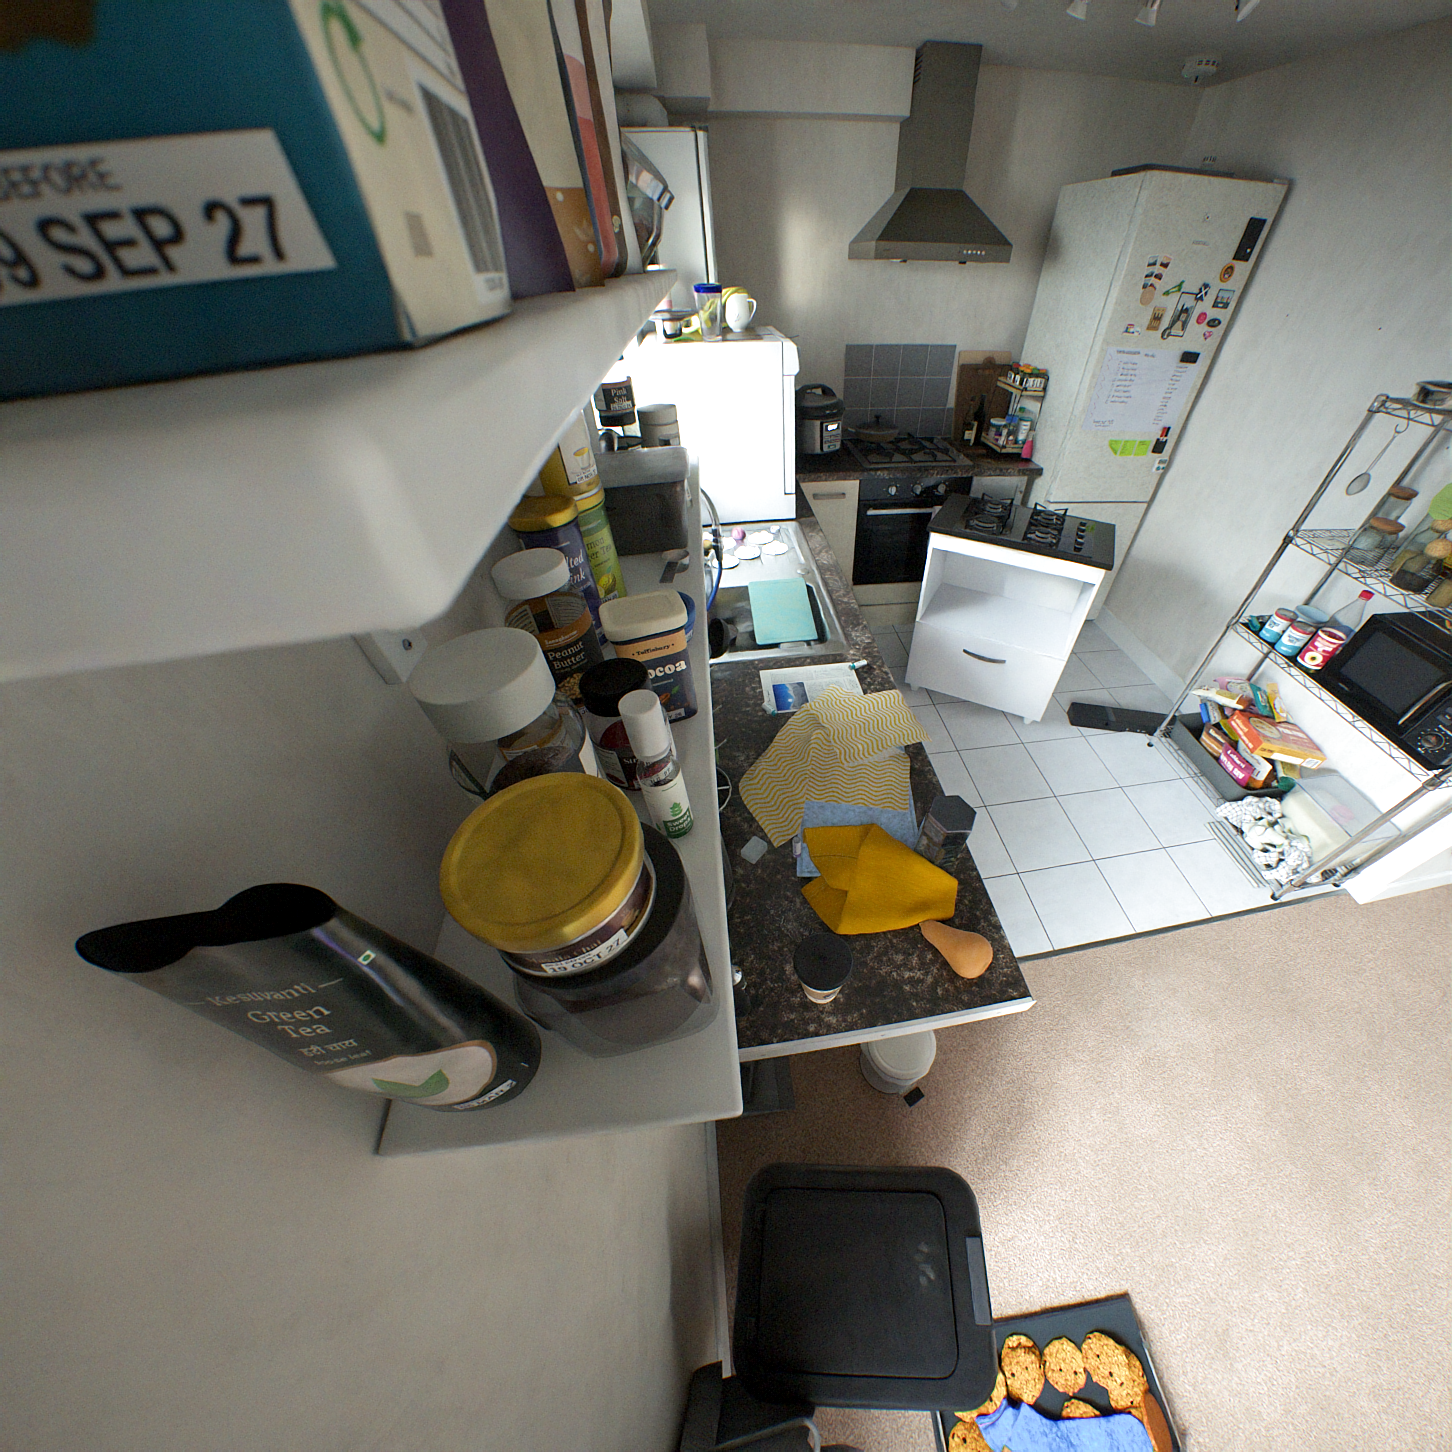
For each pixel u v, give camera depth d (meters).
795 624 1.523
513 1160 0.376
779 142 1.888
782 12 1.414
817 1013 0.745
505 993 0.301
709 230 1.699
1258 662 2.079
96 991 0.143
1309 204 1.631
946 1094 1.432
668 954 0.224
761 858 0.930
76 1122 0.133
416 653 0.323
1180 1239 1.180
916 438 2.652
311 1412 0.184
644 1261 0.642
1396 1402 0.963
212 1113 0.172
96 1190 0.134
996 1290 1.131
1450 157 1.271
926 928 0.807
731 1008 0.299
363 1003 0.163
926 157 1.824
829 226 2.111
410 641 0.313
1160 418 2.239
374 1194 0.239
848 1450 0.717
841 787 1.035
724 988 0.306
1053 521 2.069
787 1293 0.720
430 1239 0.272
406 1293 0.246
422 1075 0.200
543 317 0.082
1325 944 1.703
